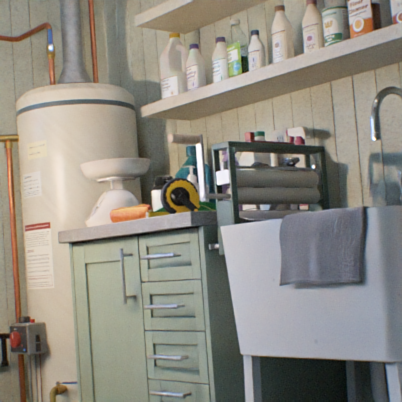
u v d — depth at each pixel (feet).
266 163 9.210
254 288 6.997
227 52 9.264
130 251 8.397
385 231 5.979
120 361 8.594
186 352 7.780
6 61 11.357
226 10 9.807
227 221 7.366
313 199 8.064
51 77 10.578
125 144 10.356
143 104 11.399
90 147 10.043
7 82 11.334
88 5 11.098
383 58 7.976
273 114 9.530
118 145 10.252
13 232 10.404
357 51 7.626
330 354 6.413
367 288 6.101
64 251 9.931
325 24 8.220
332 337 6.386
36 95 10.157
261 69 8.541
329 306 6.388
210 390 7.487
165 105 9.752
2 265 11.014
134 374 8.365
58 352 9.895
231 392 7.572
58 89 10.067
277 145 7.751
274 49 8.741
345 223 6.174
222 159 9.696
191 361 7.726
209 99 9.331
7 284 11.033
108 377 8.763
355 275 6.115
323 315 6.440
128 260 8.424
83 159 10.009
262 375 7.842
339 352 6.344
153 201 9.152
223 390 7.513
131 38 11.596
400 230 6.026
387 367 6.071
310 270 6.429
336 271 6.250
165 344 8.020
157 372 8.078
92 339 8.988
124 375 8.542
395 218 5.997
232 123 10.045
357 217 6.099
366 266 6.094
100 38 12.179
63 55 10.785
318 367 8.346
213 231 7.628
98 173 8.967
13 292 11.077
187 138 7.143
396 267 5.988
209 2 9.462
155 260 8.127
